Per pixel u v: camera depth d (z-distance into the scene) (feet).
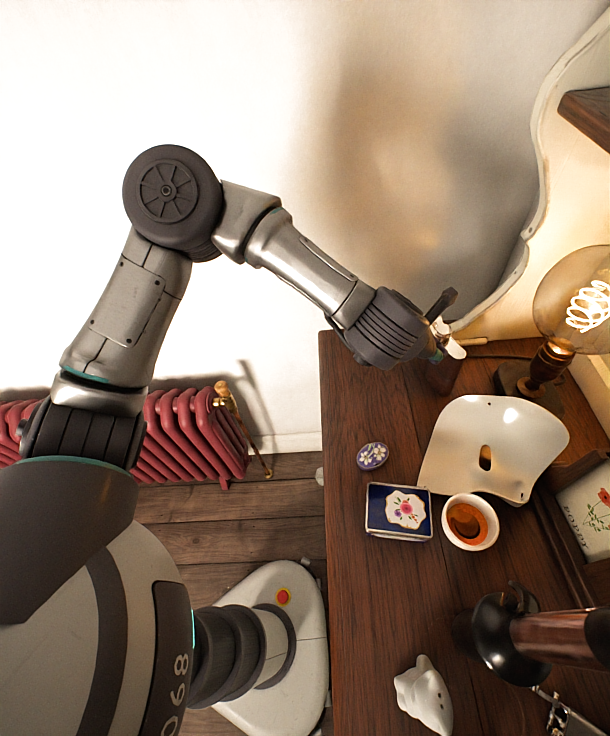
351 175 2.116
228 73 1.718
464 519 1.385
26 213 2.265
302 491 4.863
